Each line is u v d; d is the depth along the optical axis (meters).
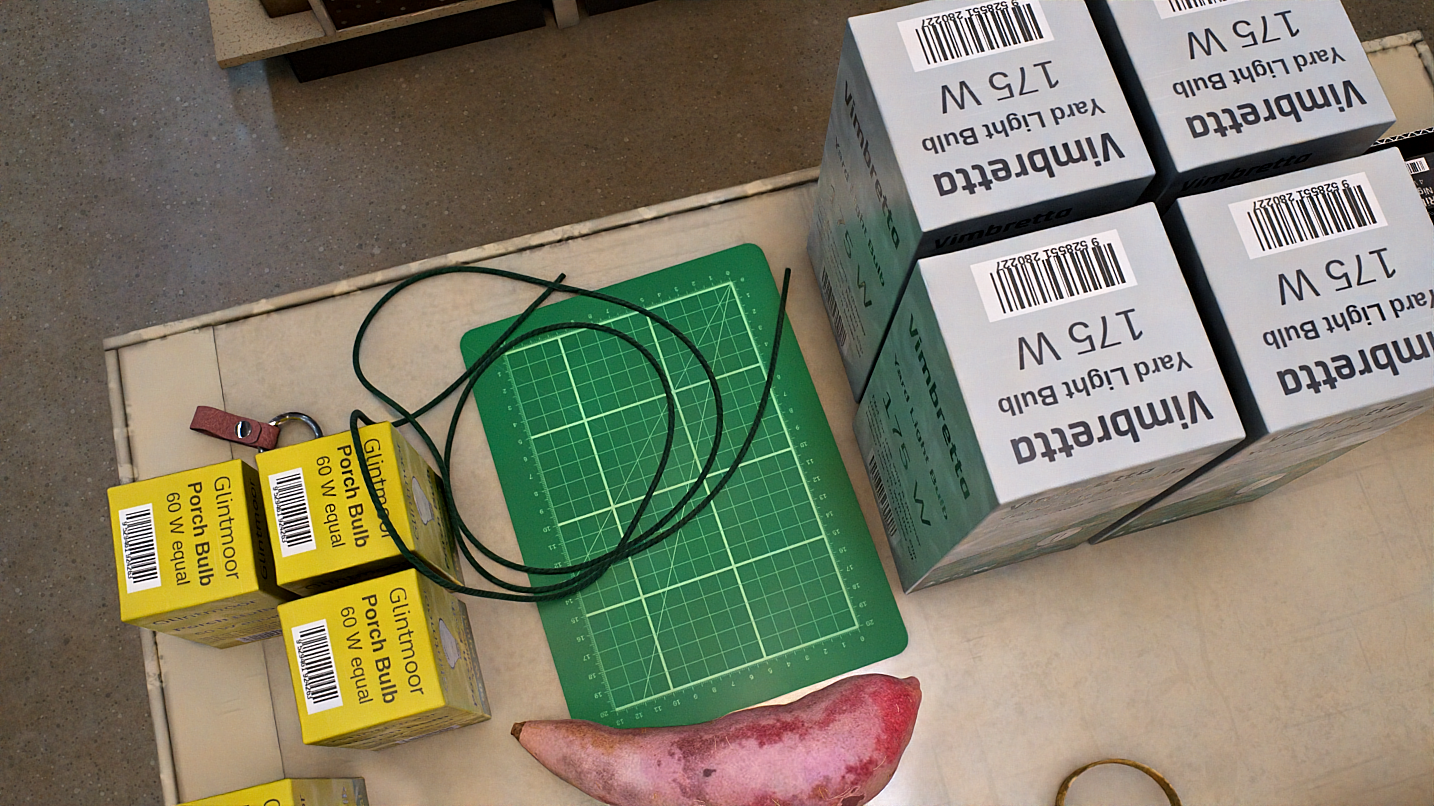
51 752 1.444
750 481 0.665
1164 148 0.478
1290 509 0.664
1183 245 0.472
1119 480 0.460
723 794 0.576
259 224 1.635
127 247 1.626
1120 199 0.488
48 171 1.658
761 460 0.668
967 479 0.468
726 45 1.712
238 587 0.535
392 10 1.572
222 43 1.576
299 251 1.624
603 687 0.635
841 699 0.590
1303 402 0.446
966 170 0.471
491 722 0.632
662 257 0.704
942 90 0.481
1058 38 0.488
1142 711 0.634
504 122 1.678
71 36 1.717
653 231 0.709
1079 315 0.455
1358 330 0.454
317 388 0.682
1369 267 0.461
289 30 1.581
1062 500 0.469
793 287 0.699
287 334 0.691
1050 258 0.461
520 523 0.659
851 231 0.578
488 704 0.632
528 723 0.613
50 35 1.718
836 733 0.578
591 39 1.714
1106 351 0.451
